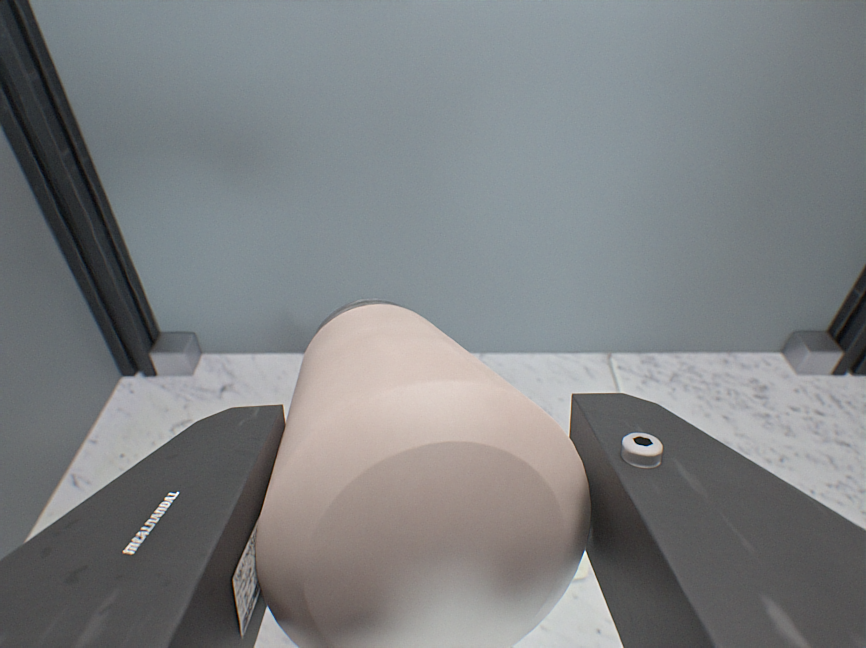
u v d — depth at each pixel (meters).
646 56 0.463
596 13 0.443
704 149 0.514
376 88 0.478
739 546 0.070
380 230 0.566
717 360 0.663
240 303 0.624
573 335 0.655
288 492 0.084
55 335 0.526
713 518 0.075
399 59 0.464
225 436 0.099
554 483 0.090
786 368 0.653
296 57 0.463
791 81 0.476
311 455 0.084
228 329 0.647
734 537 0.072
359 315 0.147
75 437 0.555
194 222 0.559
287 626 0.090
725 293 0.617
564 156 0.517
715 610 0.061
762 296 0.620
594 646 0.422
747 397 0.618
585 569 0.463
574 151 0.514
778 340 0.661
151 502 0.082
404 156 0.517
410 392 0.085
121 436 0.575
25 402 0.487
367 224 0.561
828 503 0.516
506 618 0.094
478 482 0.086
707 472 0.085
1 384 0.459
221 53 0.461
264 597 0.089
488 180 0.532
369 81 0.475
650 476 0.084
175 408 0.605
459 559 0.089
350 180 0.532
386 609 0.088
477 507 0.087
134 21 0.446
